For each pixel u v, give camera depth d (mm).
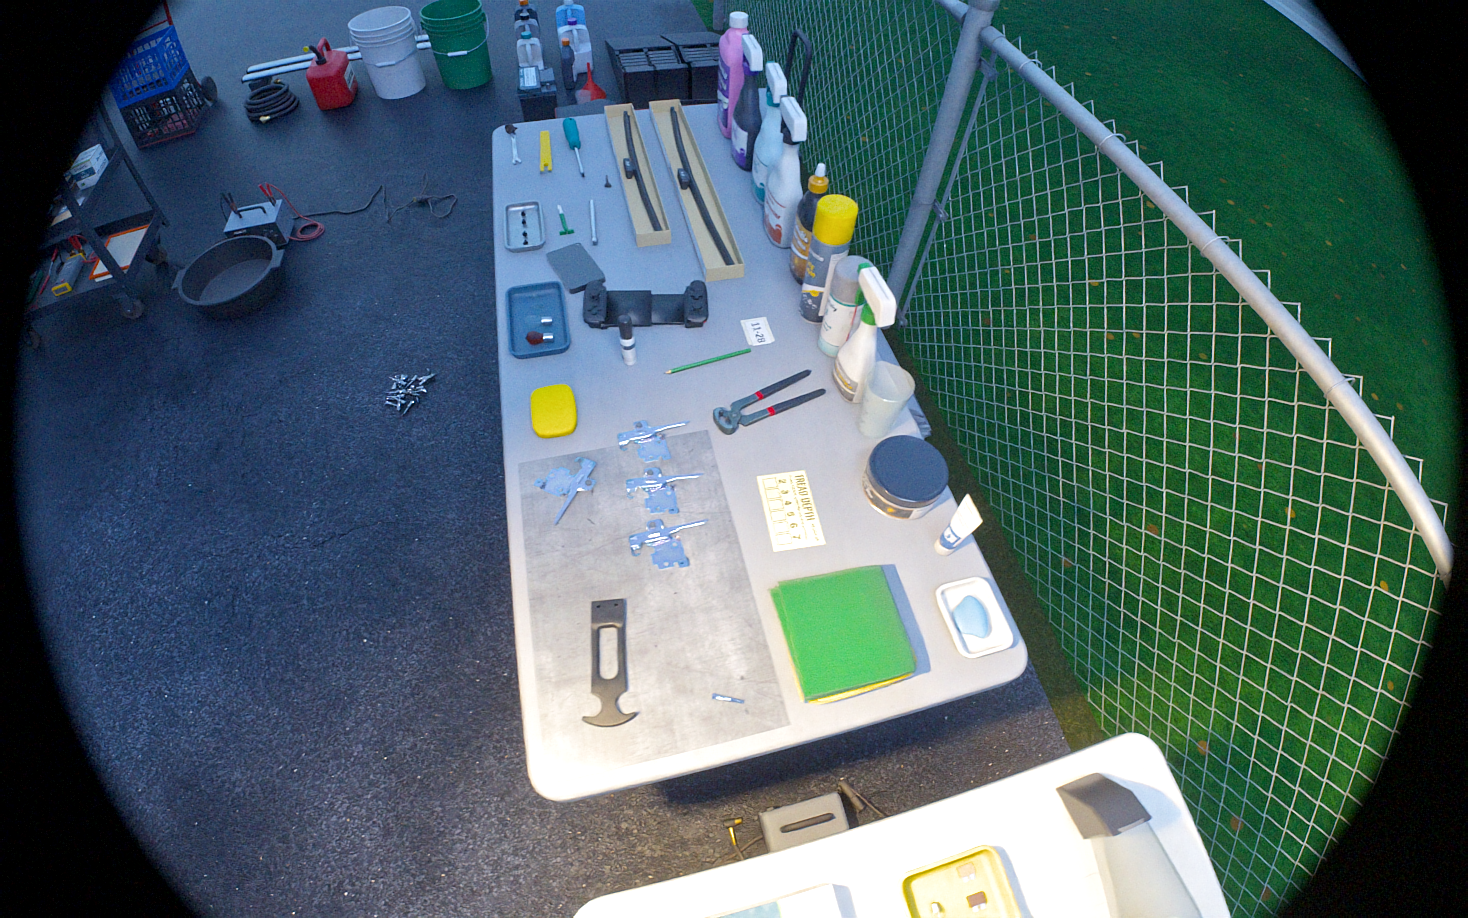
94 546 1559
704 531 895
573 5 3105
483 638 1513
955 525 838
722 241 1247
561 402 989
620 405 1018
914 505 882
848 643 771
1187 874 659
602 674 777
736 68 1341
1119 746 749
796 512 921
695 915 634
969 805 708
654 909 636
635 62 2903
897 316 2132
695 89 2890
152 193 2518
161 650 1422
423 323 2097
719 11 3455
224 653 1437
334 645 1475
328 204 2463
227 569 1563
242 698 1381
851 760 1398
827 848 679
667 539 881
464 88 3037
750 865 666
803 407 1034
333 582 1567
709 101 2794
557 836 1279
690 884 652
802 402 1030
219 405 1864
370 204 2467
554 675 772
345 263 2257
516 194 1328
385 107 2925
